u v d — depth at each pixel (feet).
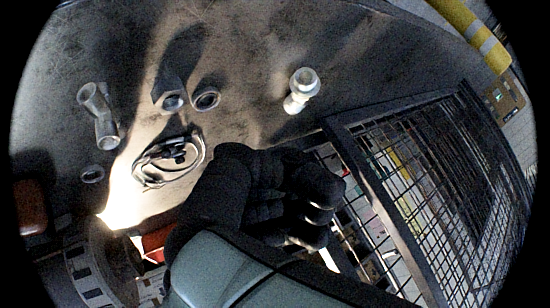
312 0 0.638
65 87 0.444
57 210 0.812
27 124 0.422
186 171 1.207
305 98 0.943
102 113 0.470
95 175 0.793
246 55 0.728
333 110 1.510
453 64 2.073
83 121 0.571
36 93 0.386
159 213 1.516
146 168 0.979
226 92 0.841
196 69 0.672
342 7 0.718
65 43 0.356
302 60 0.894
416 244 1.243
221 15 0.549
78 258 0.723
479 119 3.082
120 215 1.223
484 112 3.505
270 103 1.060
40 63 0.338
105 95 0.502
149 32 0.481
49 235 0.579
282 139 1.502
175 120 0.822
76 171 0.715
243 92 0.892
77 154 0.656
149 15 0.442
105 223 1.089
